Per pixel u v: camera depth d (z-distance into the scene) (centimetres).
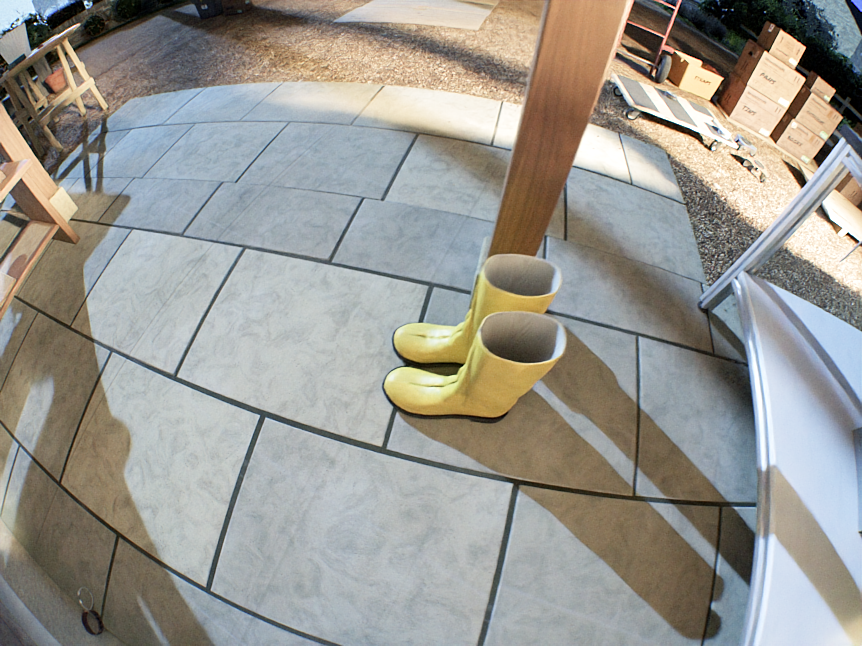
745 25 494.4
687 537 67.2
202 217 108.0
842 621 30.8
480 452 77.4
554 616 59.7
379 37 201.3
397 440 77.7
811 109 148.8
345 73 166.2
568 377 87.1
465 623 59.1
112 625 45.8
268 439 75.6
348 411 80.3
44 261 97.3
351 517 69.0
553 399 84.1
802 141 174.4
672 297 101.7
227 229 105.3
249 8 279.3
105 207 112.2
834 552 41.0
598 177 128.5
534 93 42.9
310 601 59.1
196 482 68.7
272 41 203.5
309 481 72.0
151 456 69.8
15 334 80.1
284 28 222.7
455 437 78.8
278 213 109.1
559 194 57.6
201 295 92.7
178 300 91.5
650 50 260.8
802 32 393.0
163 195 114.3
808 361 66.1
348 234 105.4
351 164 122.4
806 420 58.0
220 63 186.6
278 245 102.4
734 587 59.0
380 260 101.1
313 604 58.9
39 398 71.0
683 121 144.9
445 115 142.7
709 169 146.6
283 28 222.0
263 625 54.9
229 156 125.7
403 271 99.6
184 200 112.5
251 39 211.8
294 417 78.6
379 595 61.3
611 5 28.9
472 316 68.1
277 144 128.9
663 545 66.7
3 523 48.1
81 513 58.5
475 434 79.3
